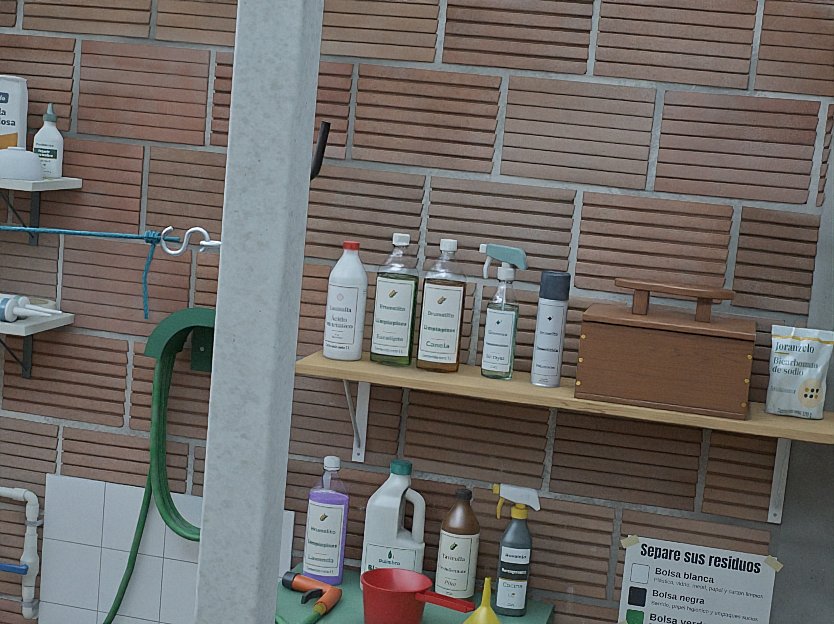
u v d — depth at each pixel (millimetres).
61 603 3227
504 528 2976
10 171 2897
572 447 2923
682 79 2788
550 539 2960
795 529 2839
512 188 2889
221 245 1023
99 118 3078
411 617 2697
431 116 2910
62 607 3228
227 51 2999
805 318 2791
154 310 3101
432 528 3012
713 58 2770
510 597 2857
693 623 2905
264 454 1033
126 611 3192
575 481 2933
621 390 2671
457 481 2993
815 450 2813
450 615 2841
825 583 2840
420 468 3003
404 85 2915
